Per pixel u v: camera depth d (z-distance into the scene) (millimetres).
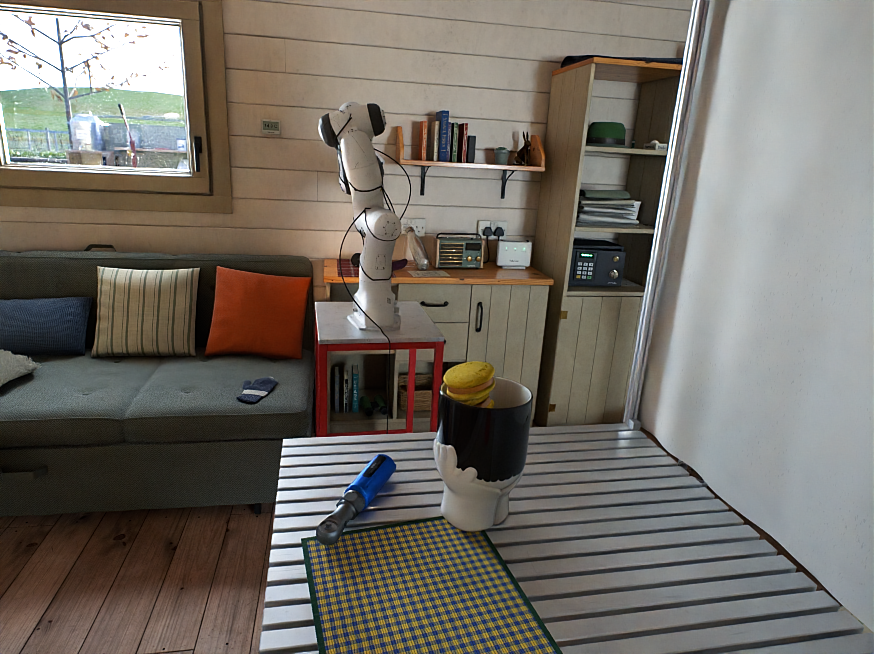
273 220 2725
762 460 881
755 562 811
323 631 652
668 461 1076
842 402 744
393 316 1872
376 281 1888
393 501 907
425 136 2610
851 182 733
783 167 831
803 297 804
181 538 1958
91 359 2314
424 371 3077
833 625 705
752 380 895
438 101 2693
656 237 1105
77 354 2344
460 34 2622
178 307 2392
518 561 796
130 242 2644
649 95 2757
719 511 937
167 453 1959
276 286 2490
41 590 1703
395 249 2869
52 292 2430
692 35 993
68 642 1533
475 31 2629
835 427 755
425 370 3076
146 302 2360
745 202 916
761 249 874
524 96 2755
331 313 2008
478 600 710
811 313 794
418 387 2982
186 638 1566
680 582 770
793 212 816
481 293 2587
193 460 1982
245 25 2462
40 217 2548
